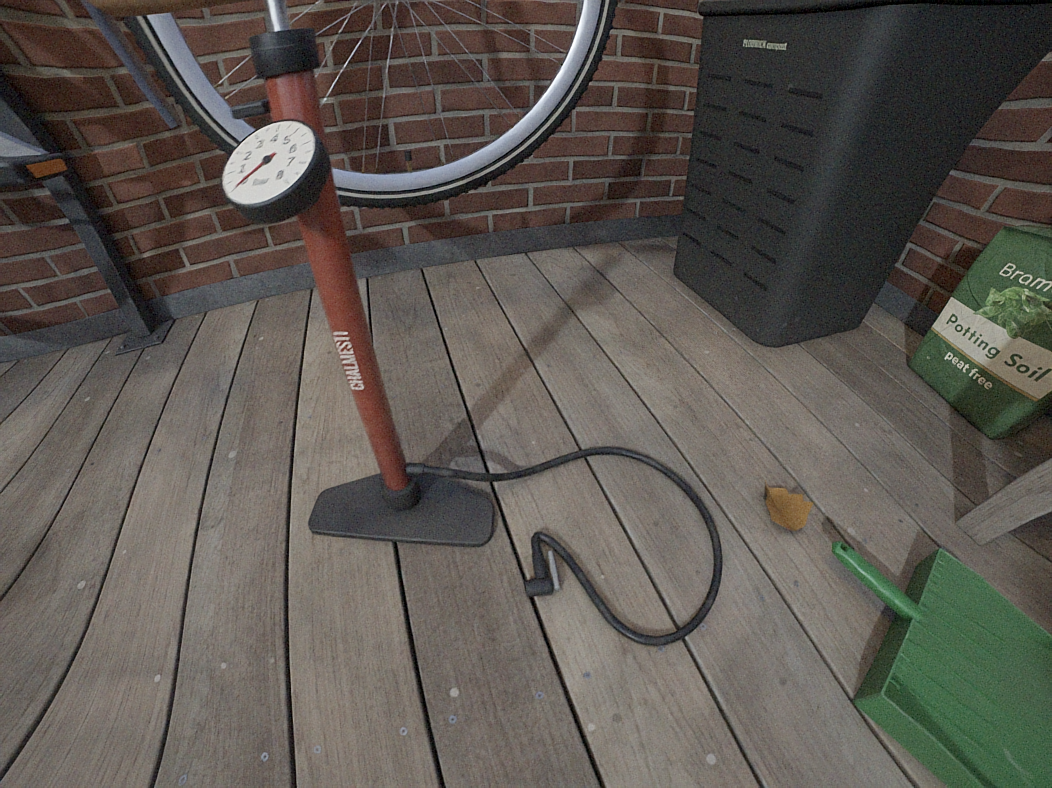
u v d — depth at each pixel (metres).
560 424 0.679
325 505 0.550
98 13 0.375
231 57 0.657
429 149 0.915
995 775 0.308
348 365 0.389
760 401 0.714
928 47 0.445
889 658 0.356
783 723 0.351
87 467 0.594
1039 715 0.338
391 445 0.474
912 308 0.900
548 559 0.496
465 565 0.503
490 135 0.934
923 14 0.414
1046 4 0.458
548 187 1.063
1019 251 0.555
